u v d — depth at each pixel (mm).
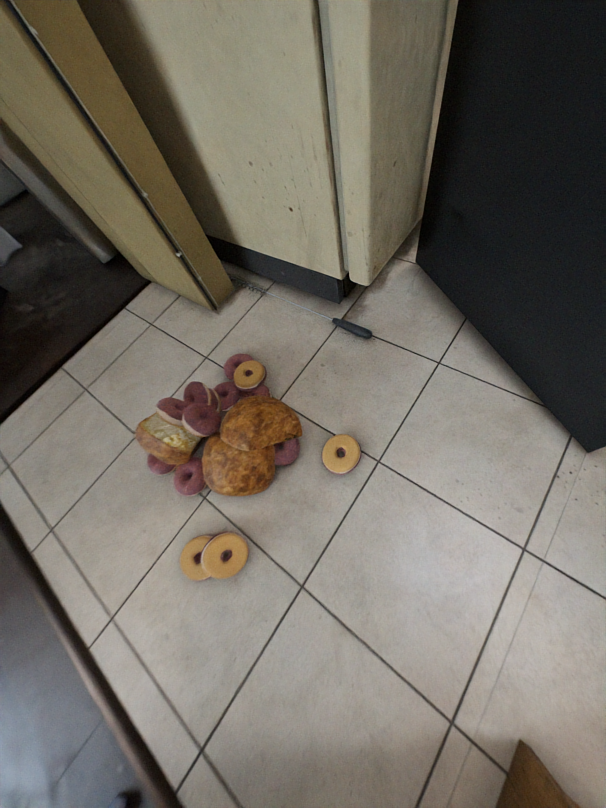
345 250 663
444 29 463
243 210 742
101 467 775
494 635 475
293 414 613
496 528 539
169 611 588
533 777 370
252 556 602
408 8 379
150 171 635
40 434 874
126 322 1024
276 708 490
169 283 989
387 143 483
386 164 510
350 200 538
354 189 515
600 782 390
